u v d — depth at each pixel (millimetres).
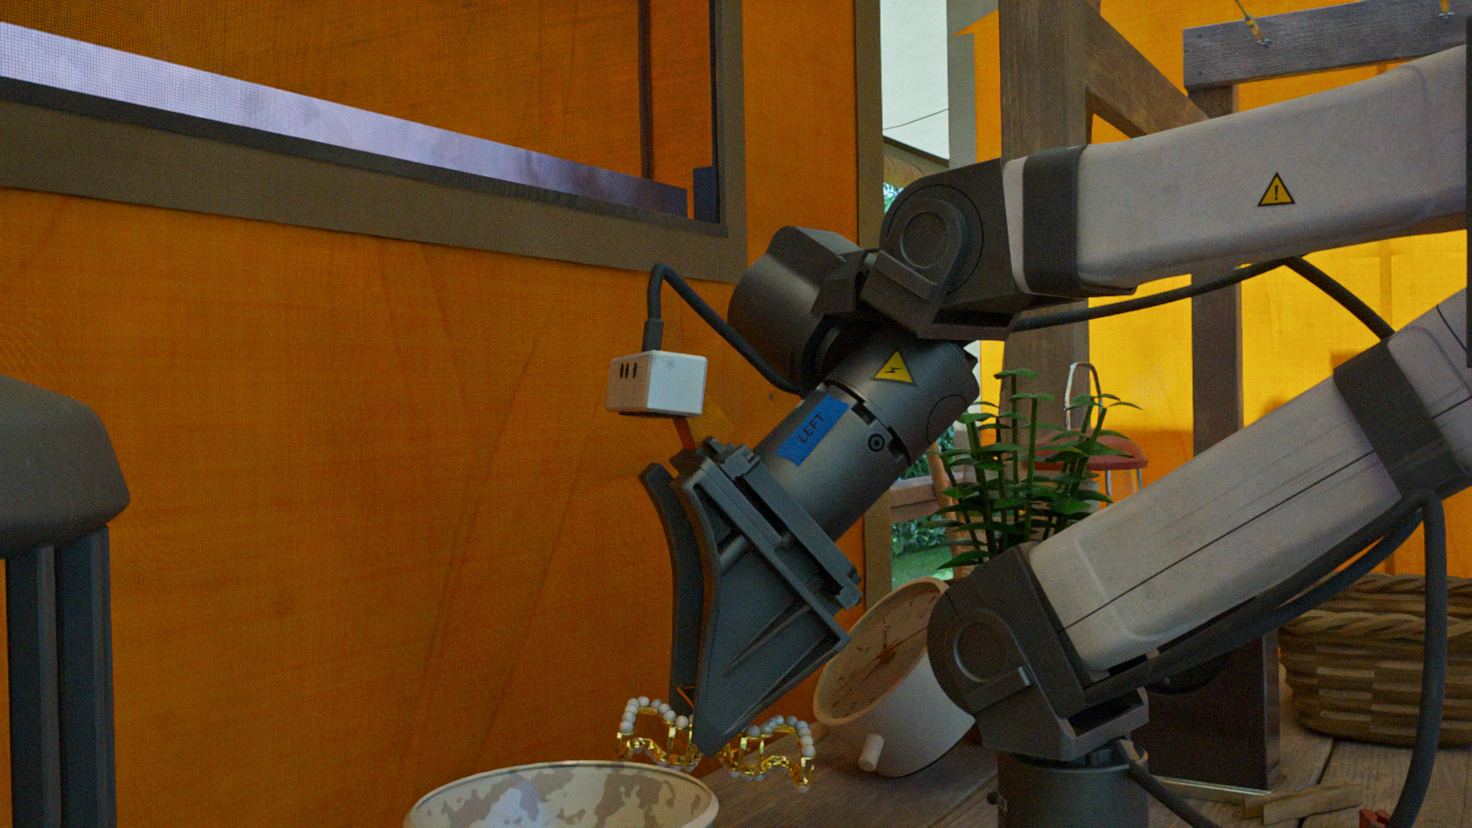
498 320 769
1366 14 1907
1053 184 521
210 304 596
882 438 576
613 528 868
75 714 246
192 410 588
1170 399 2464
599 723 852
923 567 8341
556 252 813
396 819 694
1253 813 669
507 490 775
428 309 718
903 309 559
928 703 715
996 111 2621
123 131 556
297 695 638
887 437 577
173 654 579
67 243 536
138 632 564
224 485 602
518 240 782
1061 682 517
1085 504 797
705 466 536
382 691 687
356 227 670
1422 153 439
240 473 610
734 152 1008
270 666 624
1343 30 1922
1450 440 437
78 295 540
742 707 560
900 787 738
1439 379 438
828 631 563
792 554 580
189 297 586
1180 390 2454
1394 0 1888
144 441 566
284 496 632
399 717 698
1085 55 1363
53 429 231
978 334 593
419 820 430
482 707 754
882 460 578
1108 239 514
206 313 594
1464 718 773
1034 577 531
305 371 643
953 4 2660
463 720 740
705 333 972
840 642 552
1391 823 415
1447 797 700
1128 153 510
